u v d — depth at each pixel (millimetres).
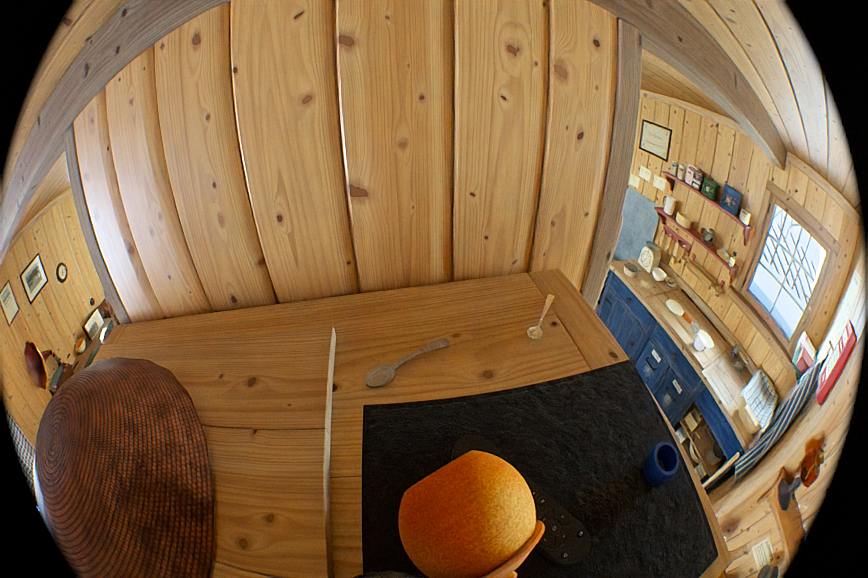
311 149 369
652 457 212
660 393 1504
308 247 448
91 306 1460
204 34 219
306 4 250
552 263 558
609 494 213
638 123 1934
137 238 342
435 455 275
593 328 415
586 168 457
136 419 161
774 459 288
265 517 190
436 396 338
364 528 211
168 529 114
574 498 220
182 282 419
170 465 163
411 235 473
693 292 1609
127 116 223
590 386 327
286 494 214
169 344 351
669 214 1708
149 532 94
